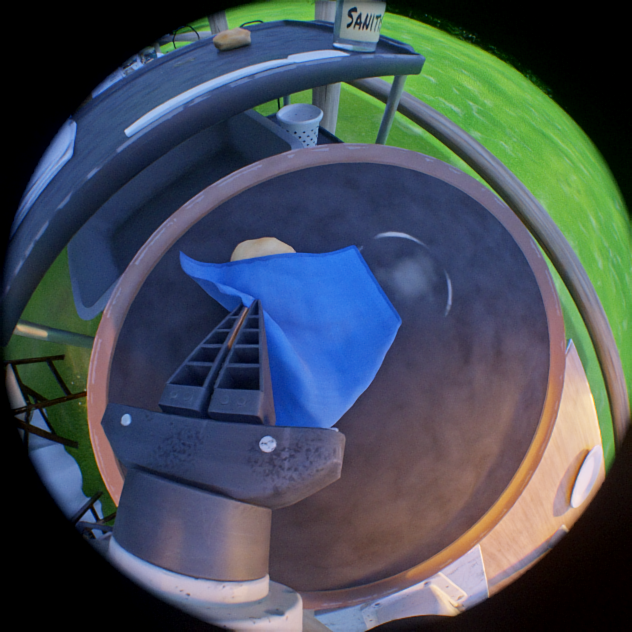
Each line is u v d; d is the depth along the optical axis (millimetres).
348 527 179
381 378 213
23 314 911
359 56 181
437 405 210
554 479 228
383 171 265
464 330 227
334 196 251
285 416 190
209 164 556
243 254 183
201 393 94
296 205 246
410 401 210
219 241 233
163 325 211
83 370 906
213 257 229
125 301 210
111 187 154
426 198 260
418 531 179
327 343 212
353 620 156
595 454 226
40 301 953
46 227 112
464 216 259
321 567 165
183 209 224
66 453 750
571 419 254
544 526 203
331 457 71
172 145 172
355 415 205
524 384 218
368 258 237
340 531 178
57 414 815
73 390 871
